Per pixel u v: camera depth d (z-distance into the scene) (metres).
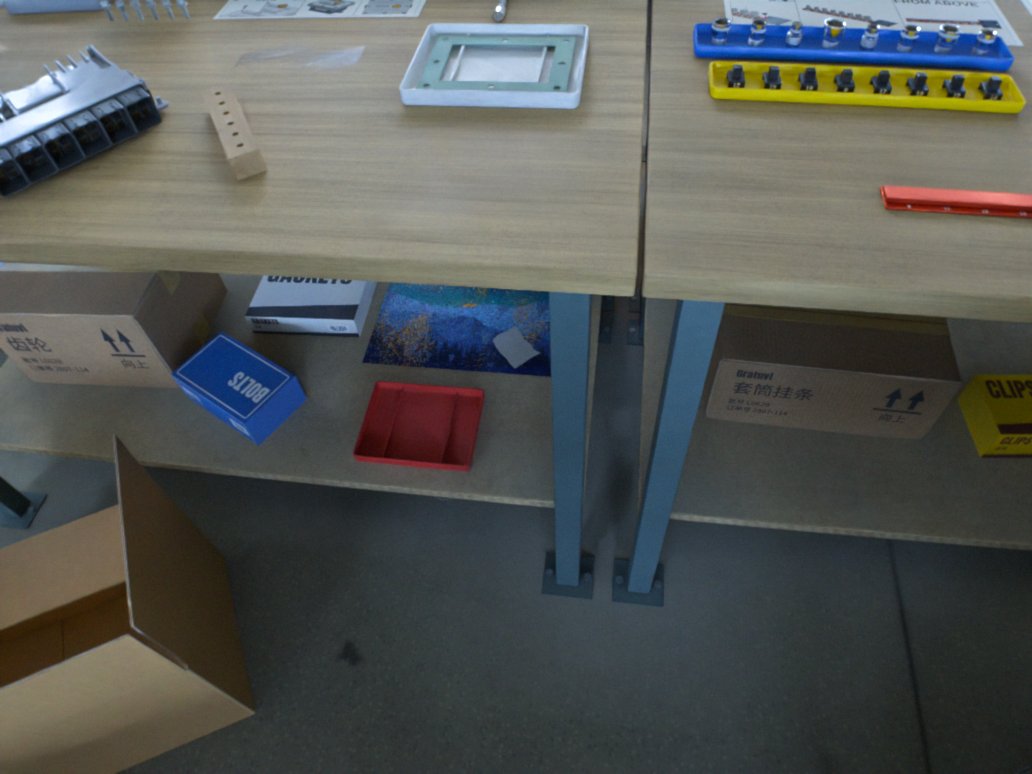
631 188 0.665
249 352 1.250
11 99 0.806
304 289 1.372
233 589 1.278
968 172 0.657
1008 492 1.075
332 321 1.322
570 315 0.690
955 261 0.584
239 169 0.702
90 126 0.748
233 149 0.699
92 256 0.671
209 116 0.791
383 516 1.356
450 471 1.158
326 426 1.227
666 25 0.864
